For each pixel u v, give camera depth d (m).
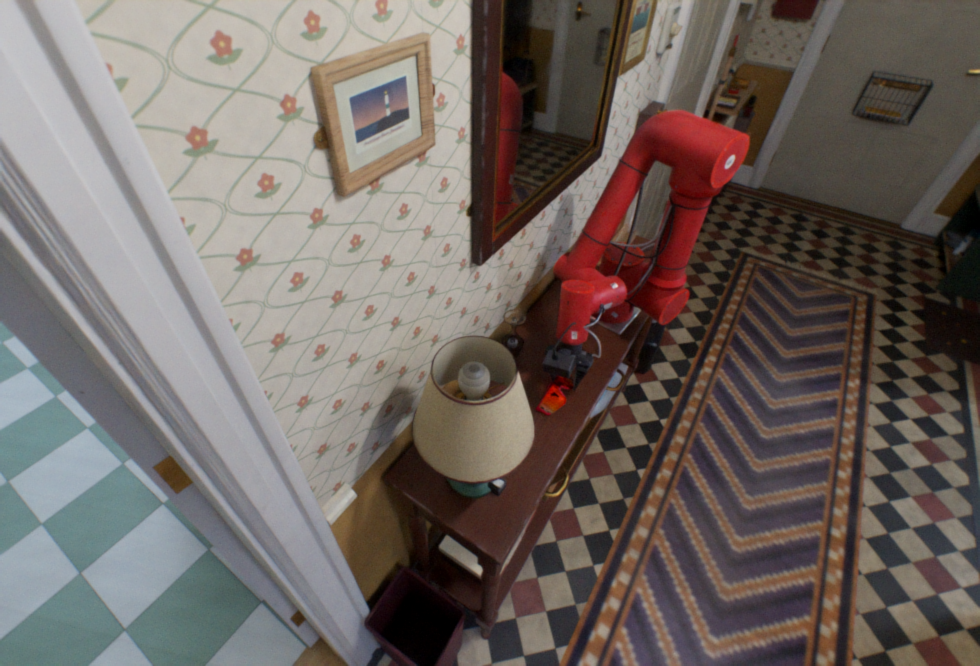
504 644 1.530
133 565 1.684
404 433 1.110
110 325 0.448
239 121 0.486
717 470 1.985
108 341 0.463
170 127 0.434
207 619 1.567
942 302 2.804
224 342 0.544
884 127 3.165
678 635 1.551
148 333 0.470
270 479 0.730
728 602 1.624
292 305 0.649
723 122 2.999
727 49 2.729
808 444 2.083
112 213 0.407
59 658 1.484
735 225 3.393
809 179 3.577
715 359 2.441
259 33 0.468
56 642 1.514
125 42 0.382
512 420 0.839
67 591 1.621
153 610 1.584
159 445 0.736
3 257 0.489
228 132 0.481
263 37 0.473
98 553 1.712
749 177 3.776
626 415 2.185
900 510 1.877
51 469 1.946
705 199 1.052
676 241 1.138
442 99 0.746
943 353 2.505
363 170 0.649
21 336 0.532
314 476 0.859
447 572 1.501
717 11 2.135
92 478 1.920
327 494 0.922
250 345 0.614
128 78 0.393
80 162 0.374
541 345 1.389
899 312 2.737
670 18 1.515
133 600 1.604
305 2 0.495
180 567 1.682
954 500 1.910
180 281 0.476
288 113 0.529
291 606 1.290
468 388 0.836
